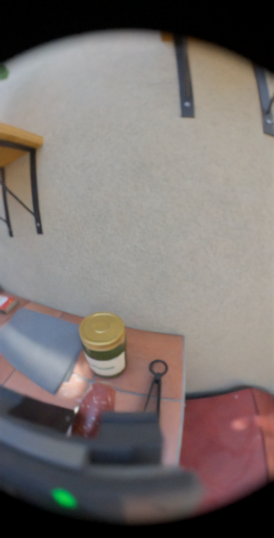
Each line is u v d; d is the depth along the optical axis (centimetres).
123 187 19.6
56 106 13.2
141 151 16.2
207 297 24.6
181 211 19.2
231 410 28.7
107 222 23.1
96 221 23.4
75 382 19.9
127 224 22.4
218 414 30.2
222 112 9.5
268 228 15.7
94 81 9.9
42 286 36.0
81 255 27.6
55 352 24.9
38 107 13.2
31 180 21.8
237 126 10.0
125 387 19.7
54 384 18.7
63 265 30.1
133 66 7.5
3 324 29.8
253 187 13.9
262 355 27.7
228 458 15.0
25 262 33.7
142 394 18.7
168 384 19.9
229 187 15.3
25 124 15.4
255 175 12.9
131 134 15.0
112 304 31.5
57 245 28.0
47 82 9.6
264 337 24.9
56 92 11.3
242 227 17.3
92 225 24.0
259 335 25.0
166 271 24.5
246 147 11.3
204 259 21.6
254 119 8.2
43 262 31.5
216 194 16.4
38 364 21.7
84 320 19.7
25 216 26.7
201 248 21.0
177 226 20.5
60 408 7.3
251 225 16.6
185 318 28.2
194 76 6.9
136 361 24.5
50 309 37.6
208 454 19.4
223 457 16.1
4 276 41.2
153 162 16.7
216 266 21.5
